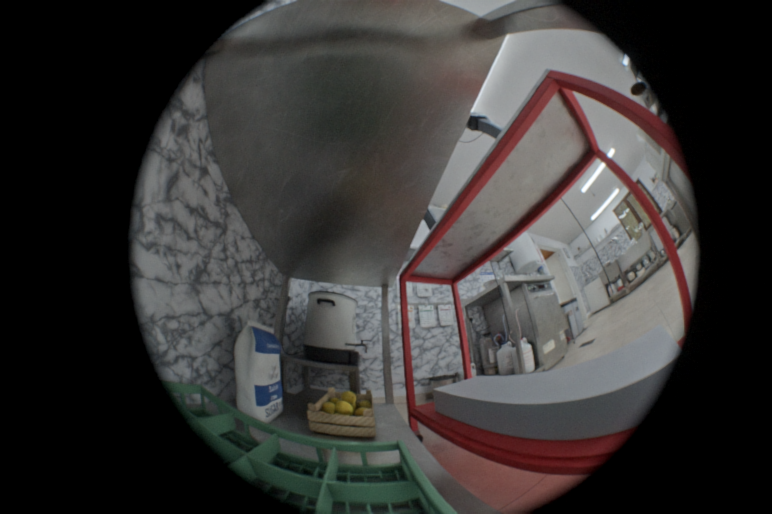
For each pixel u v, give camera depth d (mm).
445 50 142
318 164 320
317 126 244
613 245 2118
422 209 482
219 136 139
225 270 309
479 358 1351
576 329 1398
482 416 250
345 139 285
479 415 259
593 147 226
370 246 613
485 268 2058
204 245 204
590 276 2818
